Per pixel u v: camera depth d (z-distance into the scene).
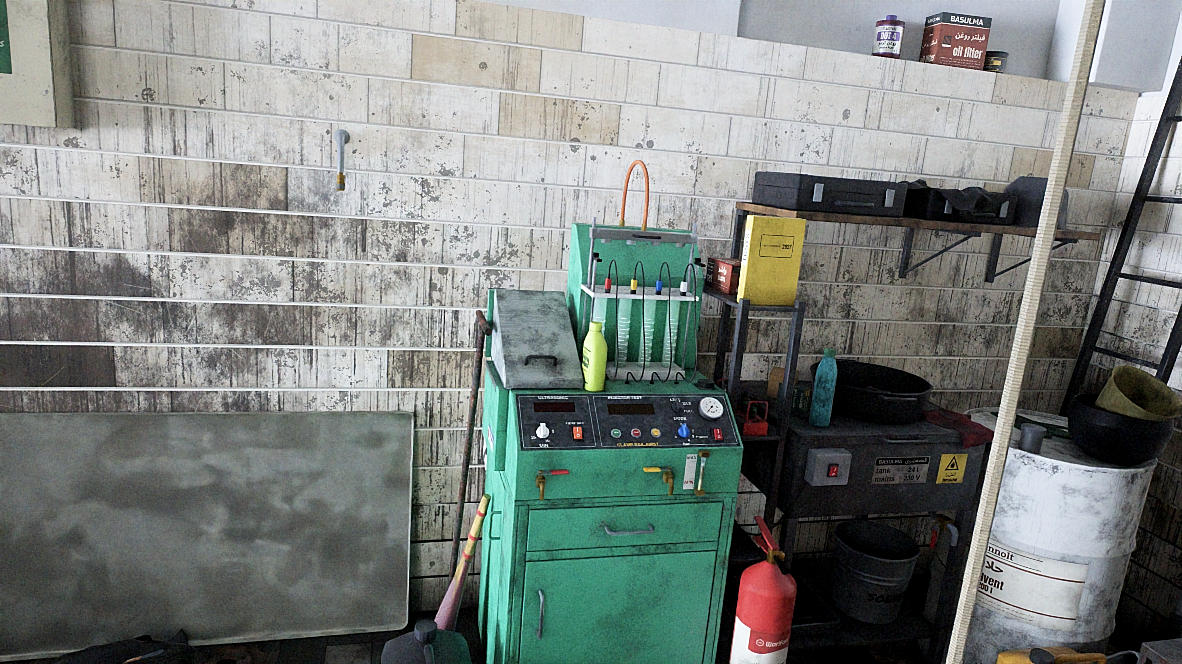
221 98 2.165
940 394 3.067
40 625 2.318
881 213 2.374
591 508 1.933
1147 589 2.888
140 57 2.091
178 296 2.258
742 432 2.186
